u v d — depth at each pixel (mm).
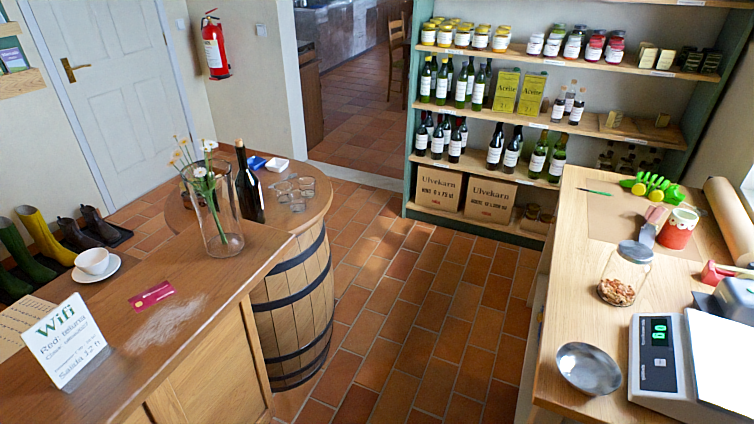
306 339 1687
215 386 1274
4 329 1184
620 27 2151
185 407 1165
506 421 1763
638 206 1589
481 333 2149
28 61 2325
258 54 3167
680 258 1336
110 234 2721
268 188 1562
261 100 3389
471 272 2534
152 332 815
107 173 2930
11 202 2425
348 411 1794
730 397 823
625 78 2260
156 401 1033
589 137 2493
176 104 3333
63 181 2666
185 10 3201
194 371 1164
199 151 3657
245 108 3505
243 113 3543
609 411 907
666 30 2081
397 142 4093
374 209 3099
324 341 1837
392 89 5455
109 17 2691
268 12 2946
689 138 2046
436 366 1984
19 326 1193
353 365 1984
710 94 1919
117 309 863
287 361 1703
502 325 2197
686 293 1206
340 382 1909
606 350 1039
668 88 2204
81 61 2604
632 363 964
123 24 2789
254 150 3707
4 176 2361
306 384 1900
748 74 1712
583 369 986
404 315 2245
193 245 1040
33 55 2352
